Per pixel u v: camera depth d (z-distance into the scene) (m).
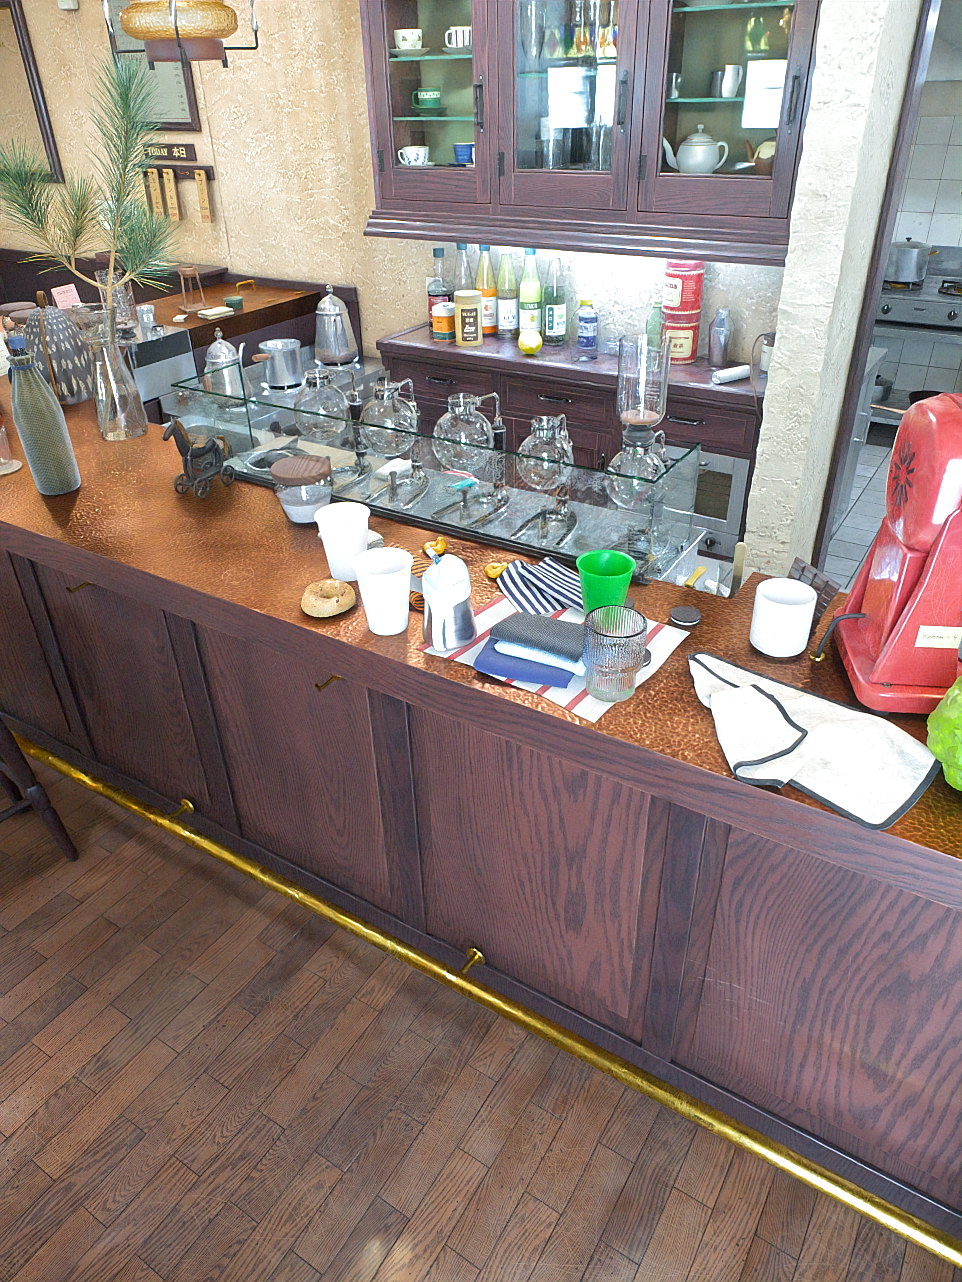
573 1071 1.815
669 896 1.491
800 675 1.206
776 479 2.476
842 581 3.502
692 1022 1.630
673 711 1.146
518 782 1.571
